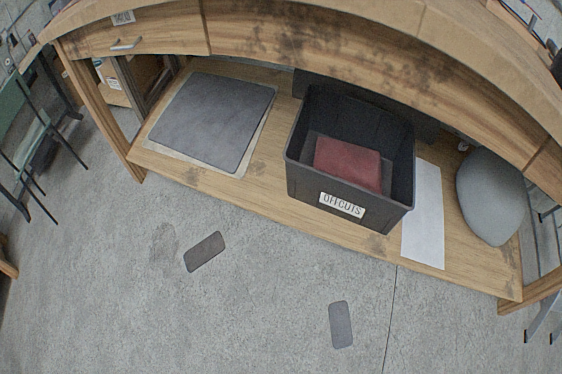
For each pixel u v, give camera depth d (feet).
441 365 2.380
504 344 2.269
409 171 2.299
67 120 4.951
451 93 0.905
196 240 3.312
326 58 1.096
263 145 3.193
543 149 0.699
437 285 2.897
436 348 2.501
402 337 2.637
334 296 2.946
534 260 2.791
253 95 3.542
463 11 0.648
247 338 2.734
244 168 2.985
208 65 4.133
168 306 2.880
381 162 3.030
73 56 1.653
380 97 2.955
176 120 3.379
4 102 1.533
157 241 3.300
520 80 0.519
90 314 2.708
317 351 2.649
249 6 1.005
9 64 2.079
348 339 2.670
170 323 2.779
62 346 2.368
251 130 3.213
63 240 3.250
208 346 2.675
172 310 2.859
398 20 0.679
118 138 2.964
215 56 4.334
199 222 3.438
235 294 2.981
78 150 4.301
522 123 0.733
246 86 3.650
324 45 1.045
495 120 0.841
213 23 1.132
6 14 1.681
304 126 2.938
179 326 2.769
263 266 3.146
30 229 3.323
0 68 2.102
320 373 2.526
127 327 2.698
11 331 2.137
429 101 1.005
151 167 3.096
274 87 3.676
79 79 1.969
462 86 0.845
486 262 2.330
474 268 2.318
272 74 3.901
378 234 2.604
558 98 0.492
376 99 2.970
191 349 2.645
